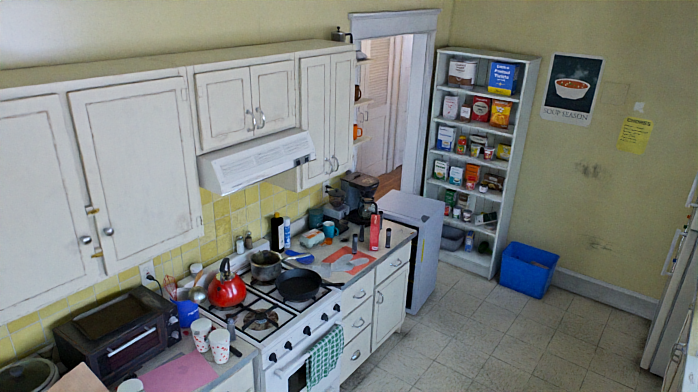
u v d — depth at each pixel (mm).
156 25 2080
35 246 1616
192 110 1985
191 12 2197
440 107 4360
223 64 2048
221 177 2044
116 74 1704
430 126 4333
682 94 3460
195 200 2098
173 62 1967
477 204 4634
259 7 2500
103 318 2081
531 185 4307
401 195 4056
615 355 3663
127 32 1989
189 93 1952
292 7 2686
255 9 2483
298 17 2743
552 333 3857
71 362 2007
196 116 2008
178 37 2178
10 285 1588
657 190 3746
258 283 2759
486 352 3626
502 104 3993
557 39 3808
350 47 2715
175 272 2524
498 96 3898
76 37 1841
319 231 3160
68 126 1614
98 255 1785
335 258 2999
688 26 3321
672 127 3558
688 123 3495
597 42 3657
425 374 3398
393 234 3312
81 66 1802
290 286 2684
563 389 3333
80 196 1690
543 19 3820
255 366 2347
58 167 1605
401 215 3715
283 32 2681
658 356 3404
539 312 4094
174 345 2257
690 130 3501
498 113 4031
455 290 4329
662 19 3389
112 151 1738
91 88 1631
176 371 2108
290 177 2674
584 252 4228
